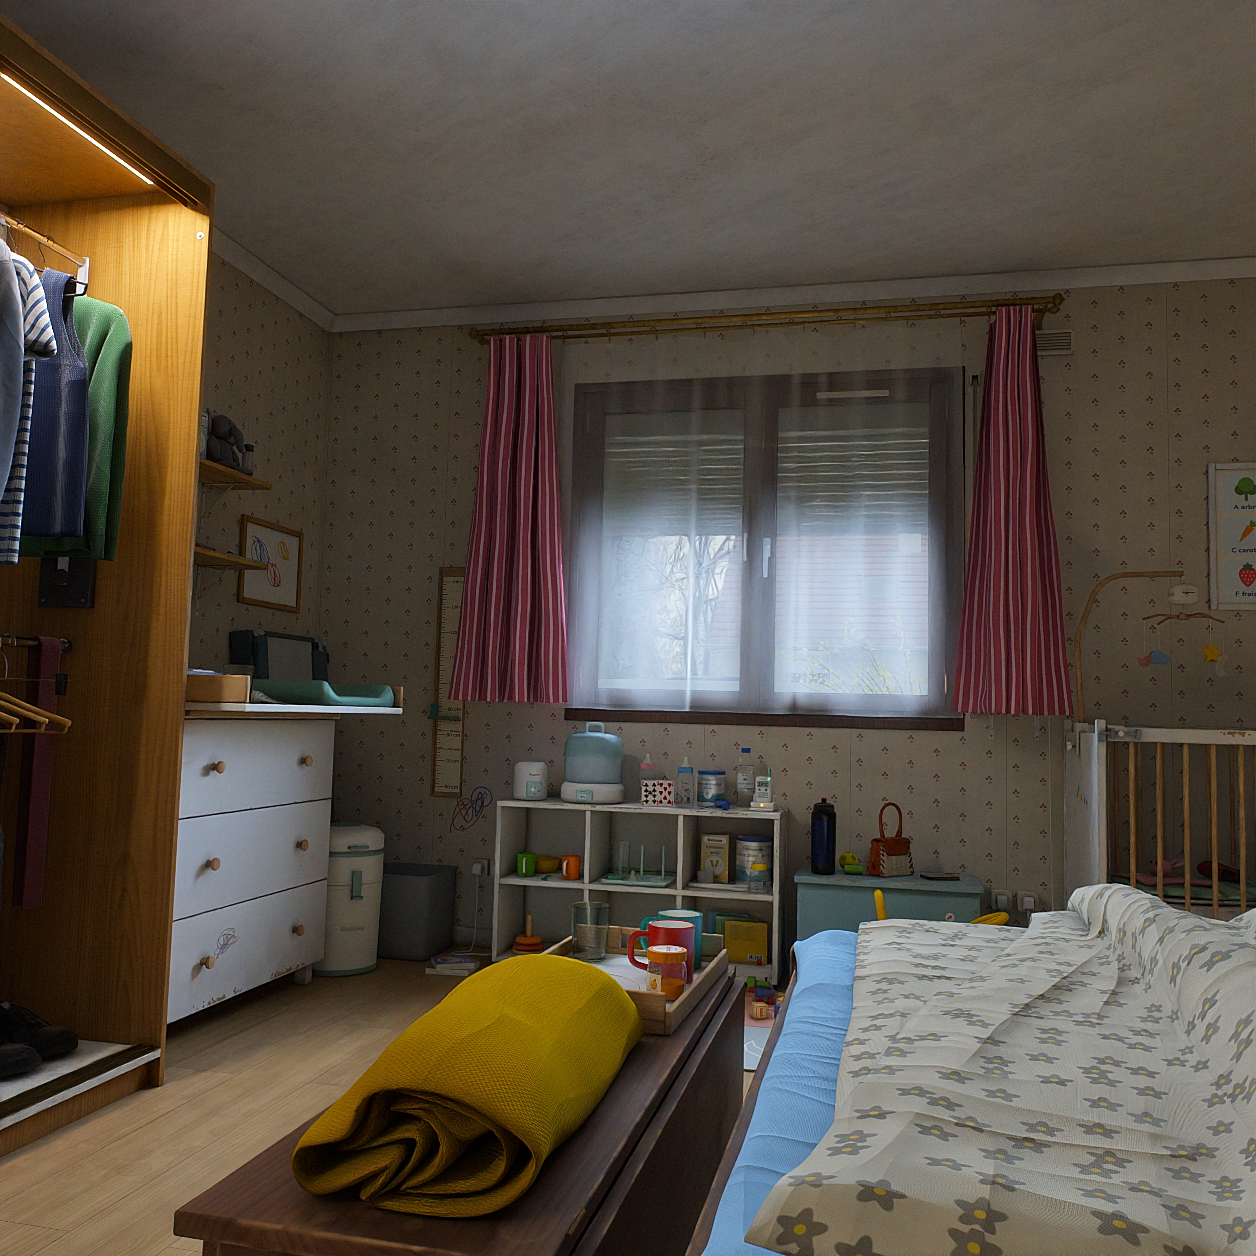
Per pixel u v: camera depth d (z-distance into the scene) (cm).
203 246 278.1
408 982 367.5
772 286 415.7
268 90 292.2
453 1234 95.8
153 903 265.8
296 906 348.1
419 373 452.8
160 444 276.1
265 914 330.8
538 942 397.2
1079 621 385.9
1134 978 146.0
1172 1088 102.9
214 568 385.4
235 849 315.3
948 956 176.8
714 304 424.9
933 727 393.5
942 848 390.1
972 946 185.1
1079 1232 71.6
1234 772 370.6
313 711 311.7
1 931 274.9
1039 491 377.2
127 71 285.1
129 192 282.9
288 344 432.9
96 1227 191.0
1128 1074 106.9
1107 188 333.2
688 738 414.3
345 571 453.0
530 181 338.5
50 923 271.9
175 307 278.5
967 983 147.1
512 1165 106.6
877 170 326.0
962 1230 72.4
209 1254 98.7
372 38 268.3
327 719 370.6
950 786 391.2
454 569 440.5
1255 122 294.9
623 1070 141.1
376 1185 99.5
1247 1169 81.3
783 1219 75.1
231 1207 99.8
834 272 401.2
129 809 269.4
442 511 445.3
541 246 385.5
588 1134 119.4
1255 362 379.8
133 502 276.5
